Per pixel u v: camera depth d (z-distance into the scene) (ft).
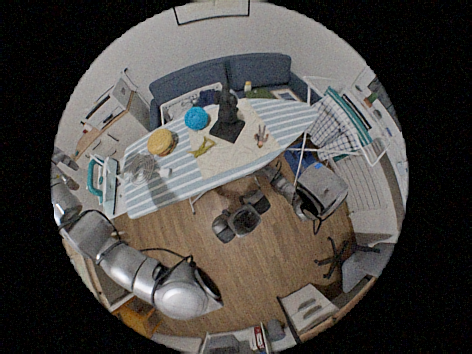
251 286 3.142
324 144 2.077
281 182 1.317
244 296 3.028
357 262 1.716
